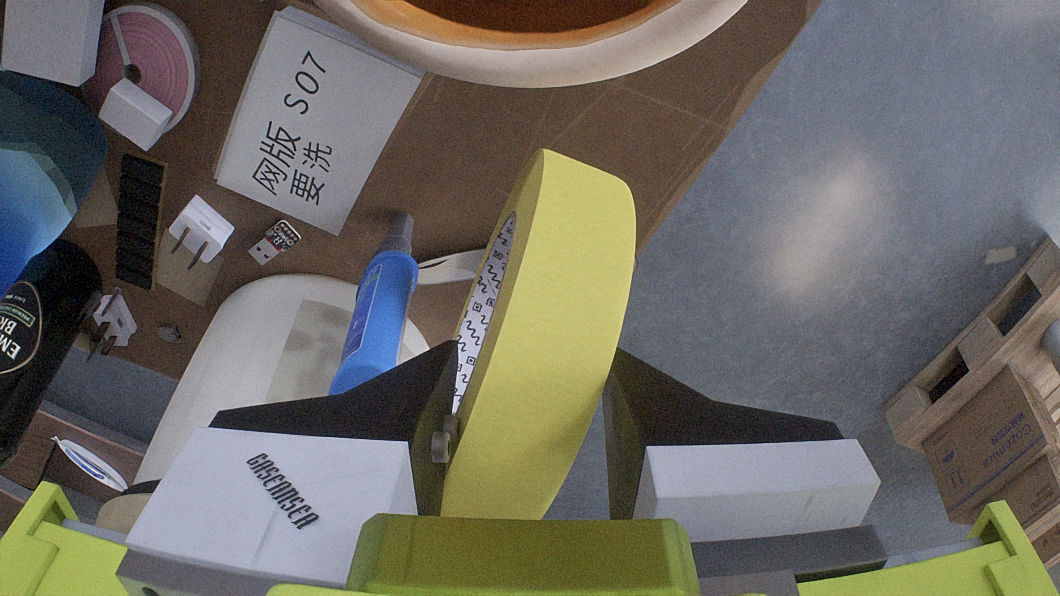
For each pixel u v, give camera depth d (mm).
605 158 261
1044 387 1335
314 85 219
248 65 225
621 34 132
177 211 280
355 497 78
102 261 302
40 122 227
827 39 855
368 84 220
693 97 237
